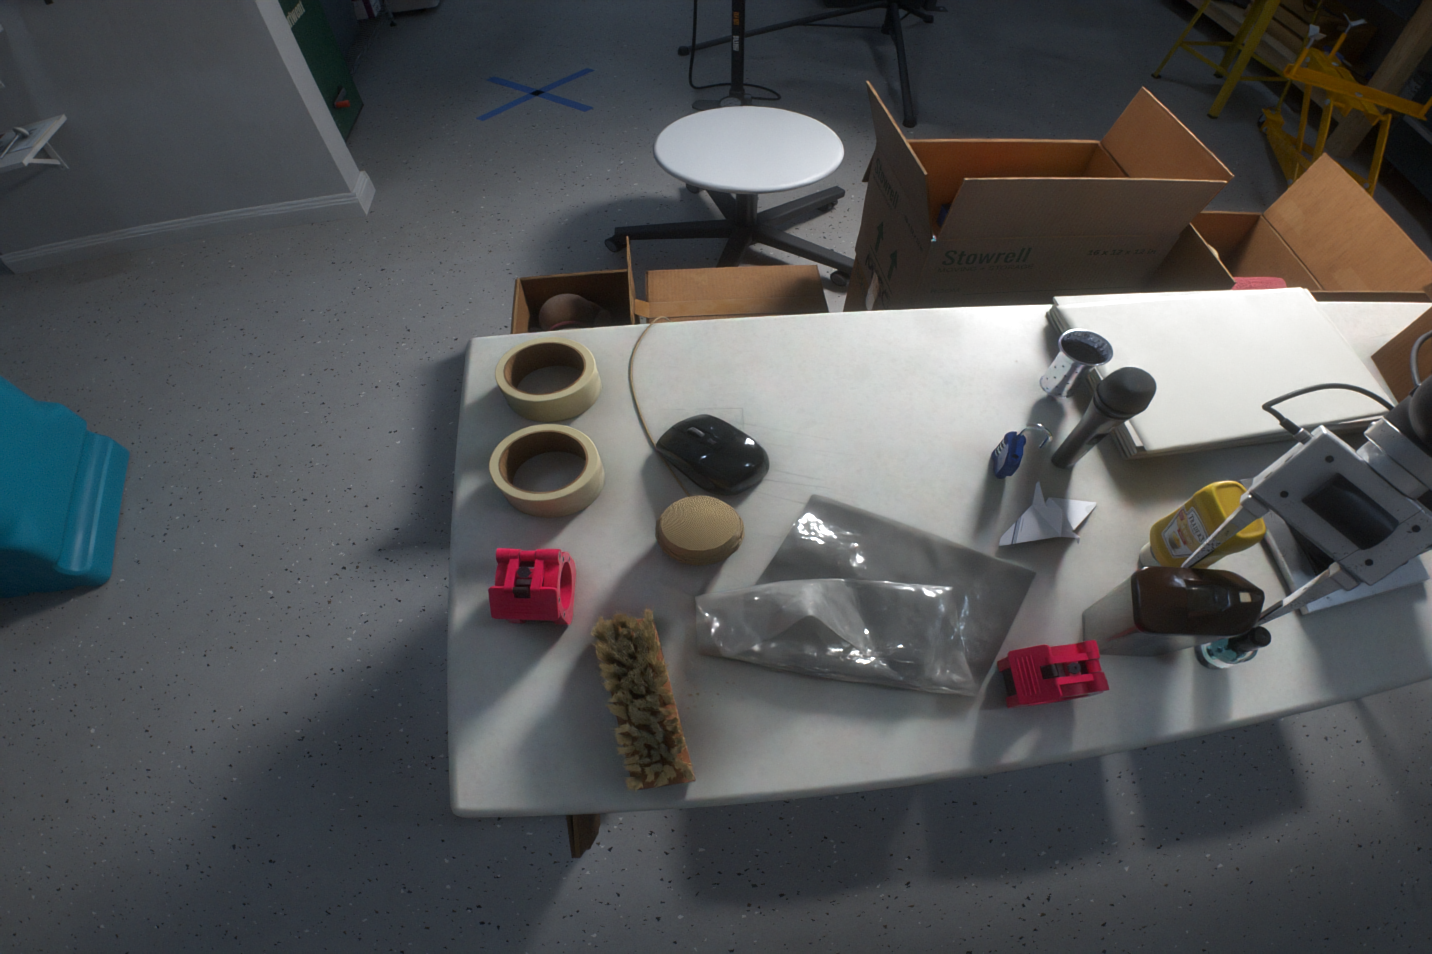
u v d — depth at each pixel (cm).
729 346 84.7
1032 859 115.7
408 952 105.1
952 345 85.2
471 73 252.6
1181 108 248.8
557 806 58.0
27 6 117.1
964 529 72.5
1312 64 197.7
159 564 144.4
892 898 112.6
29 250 190.9
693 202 206.8
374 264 193.7
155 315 185.0
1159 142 112.6
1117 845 116.3
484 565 70.0
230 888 108.8
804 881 114.5
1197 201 102.3
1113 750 60.7
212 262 196.3
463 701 62.8
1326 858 111.5
